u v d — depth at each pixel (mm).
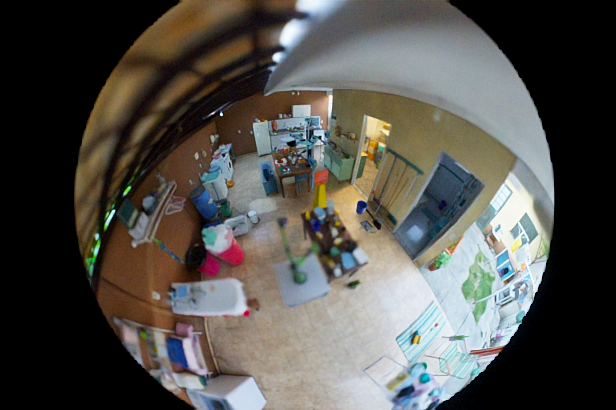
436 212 3212
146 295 411
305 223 2039
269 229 2835
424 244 2466
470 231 2515
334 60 283
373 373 723
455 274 1725
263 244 2560
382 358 916
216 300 1004
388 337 1207
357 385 580
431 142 1421
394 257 2334
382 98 1945
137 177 750
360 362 945
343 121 3445
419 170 1784
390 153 2318
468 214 1050
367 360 953
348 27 128
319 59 293
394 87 1028
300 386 624
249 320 1454
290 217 3099
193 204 2299
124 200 481
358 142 3160
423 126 1446
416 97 1145
